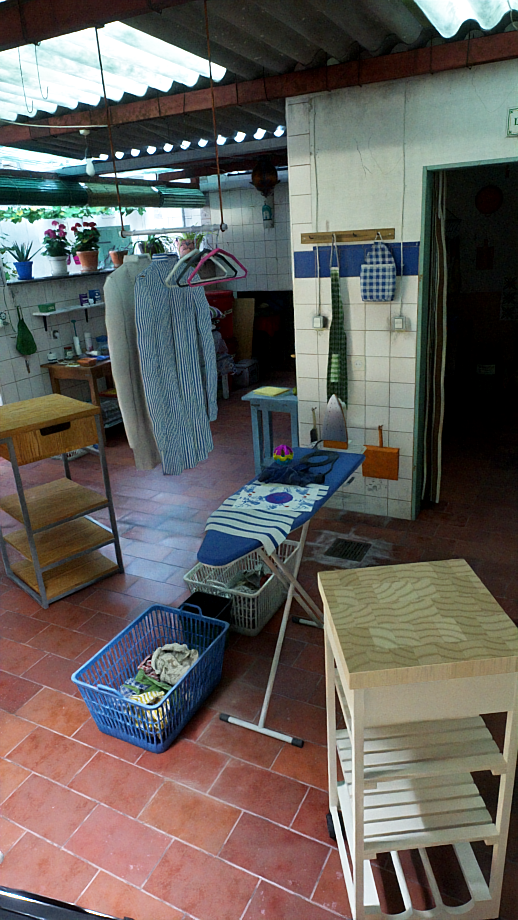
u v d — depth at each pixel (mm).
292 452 2453
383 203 3280
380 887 1731
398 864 1658
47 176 5548
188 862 1832
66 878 1808
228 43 2715
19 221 10376
